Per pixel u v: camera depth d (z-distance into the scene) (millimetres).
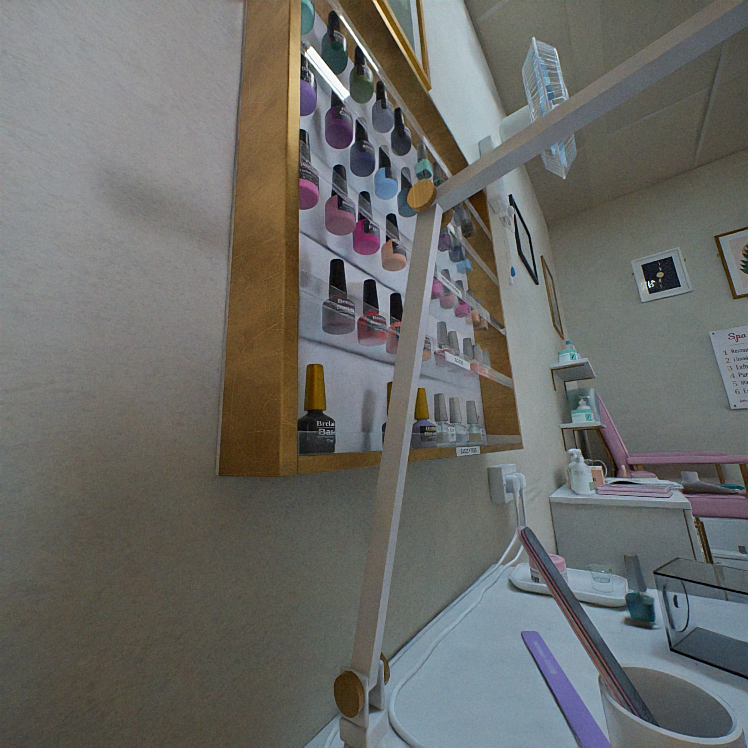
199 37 302
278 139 268
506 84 1960
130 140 238
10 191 182
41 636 163
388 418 241
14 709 153
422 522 463
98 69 229
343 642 313
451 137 662
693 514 1833
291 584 280
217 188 290
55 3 215
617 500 1034
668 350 2555
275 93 283
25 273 181
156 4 273
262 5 329
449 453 397
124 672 185
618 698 192
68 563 175
